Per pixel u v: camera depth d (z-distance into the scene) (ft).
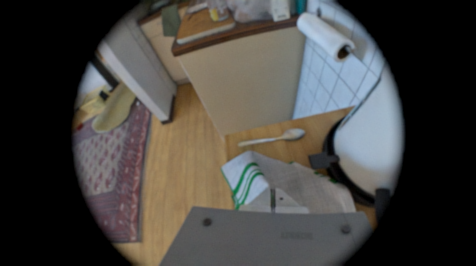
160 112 4.955
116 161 4.933
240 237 0.301
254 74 2.417
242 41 1.938
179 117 5.490
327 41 1.101
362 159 0.560
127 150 5.105
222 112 3.065
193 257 0.266
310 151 0.895
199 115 5.339
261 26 1.787
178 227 3.413
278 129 1.024
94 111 7.274
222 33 1.806
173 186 4.034
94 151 5.506
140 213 3.743
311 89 2.297
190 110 5.579
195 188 3.888
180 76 6.138
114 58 3.144
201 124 5.082
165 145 4.890
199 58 2.051
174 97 6.105
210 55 2.041
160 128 5.380
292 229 0.301
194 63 2.102
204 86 2.469
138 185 4.233
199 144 4.640
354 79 1.313
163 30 4.413
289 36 1.948
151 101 4.498
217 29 1.828
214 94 2.643
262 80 2.541
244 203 0.681
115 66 3.320
